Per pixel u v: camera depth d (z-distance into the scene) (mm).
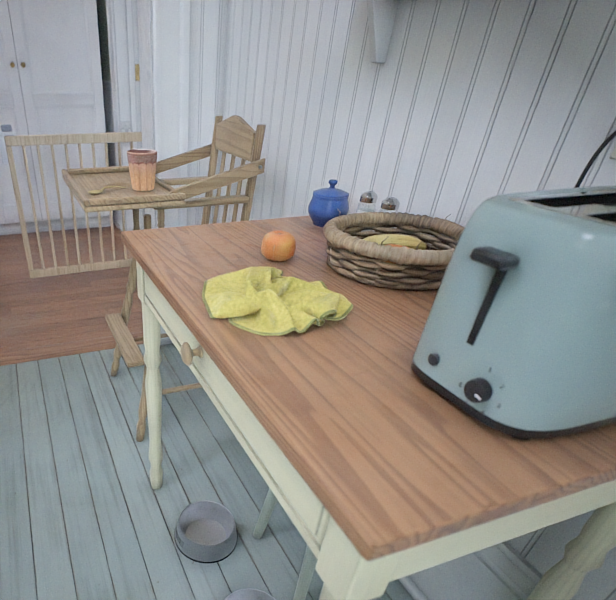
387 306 688
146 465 1474
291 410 475
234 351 573
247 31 1430
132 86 3029
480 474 402
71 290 2629
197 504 1277
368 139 1036
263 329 612
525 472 404
